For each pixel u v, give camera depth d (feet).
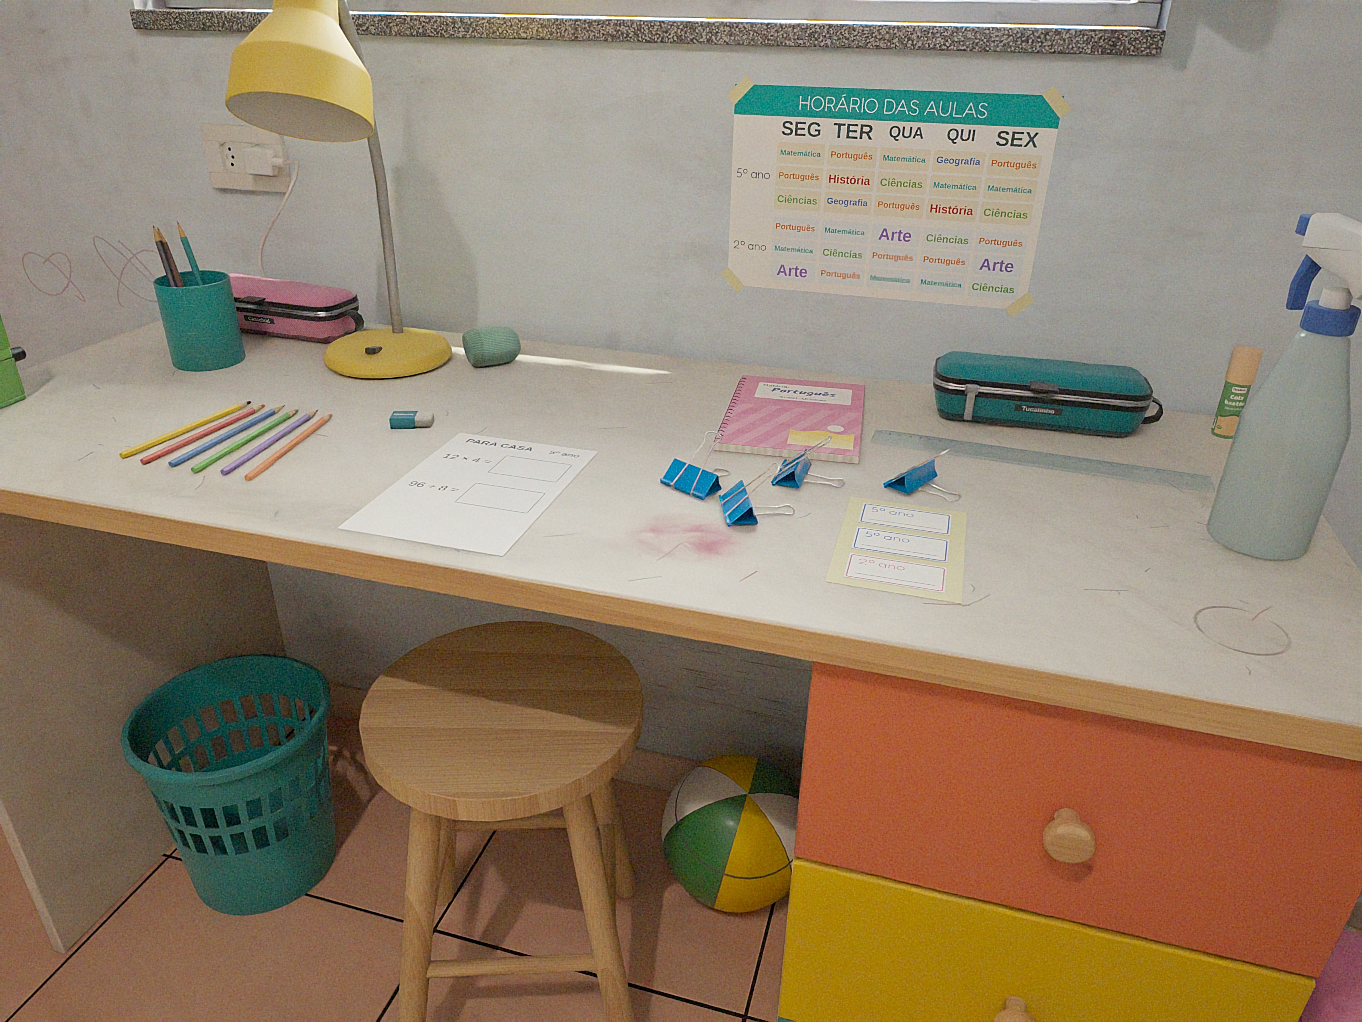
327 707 4.210
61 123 4.310
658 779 5.027
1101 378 3.135
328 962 4.109
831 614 2.241
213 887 4.217
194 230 4.362
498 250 3.982
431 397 3.443
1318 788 2.056
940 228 3.453
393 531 2.556
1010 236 3.399
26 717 3.770
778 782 4.223
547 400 3.435
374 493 2.759
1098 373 3.163
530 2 3.668
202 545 2.617
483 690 3.425
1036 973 2.519
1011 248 3.416
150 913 4.316
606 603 2.312
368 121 2.979
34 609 3.734
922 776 2.339
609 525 2.611
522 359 3.831
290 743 3.979
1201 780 2.127
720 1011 3.944
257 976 4.045
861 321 3.686
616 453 3.034
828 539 2.561
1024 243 3.396
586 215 3.808
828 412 3.295
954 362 3.252
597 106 3.608
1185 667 2.080
